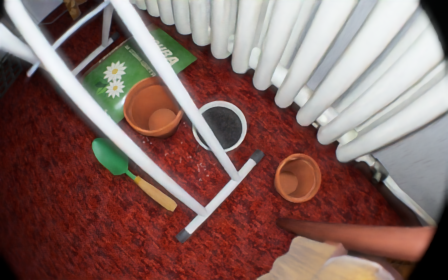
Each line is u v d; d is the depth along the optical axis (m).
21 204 0.513
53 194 0.534
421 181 0.364
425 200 0.373
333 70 0.284
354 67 0.237
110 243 0.500
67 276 0.451
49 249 0.475
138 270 0.479
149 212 0.533
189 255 0.499
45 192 0.534
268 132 0.602
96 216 0.522
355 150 0.351
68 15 0.783
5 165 0.553
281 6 0.254
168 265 0.488
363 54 0.210
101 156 0.567
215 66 0.668
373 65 0.325
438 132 0.255
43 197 0.529
